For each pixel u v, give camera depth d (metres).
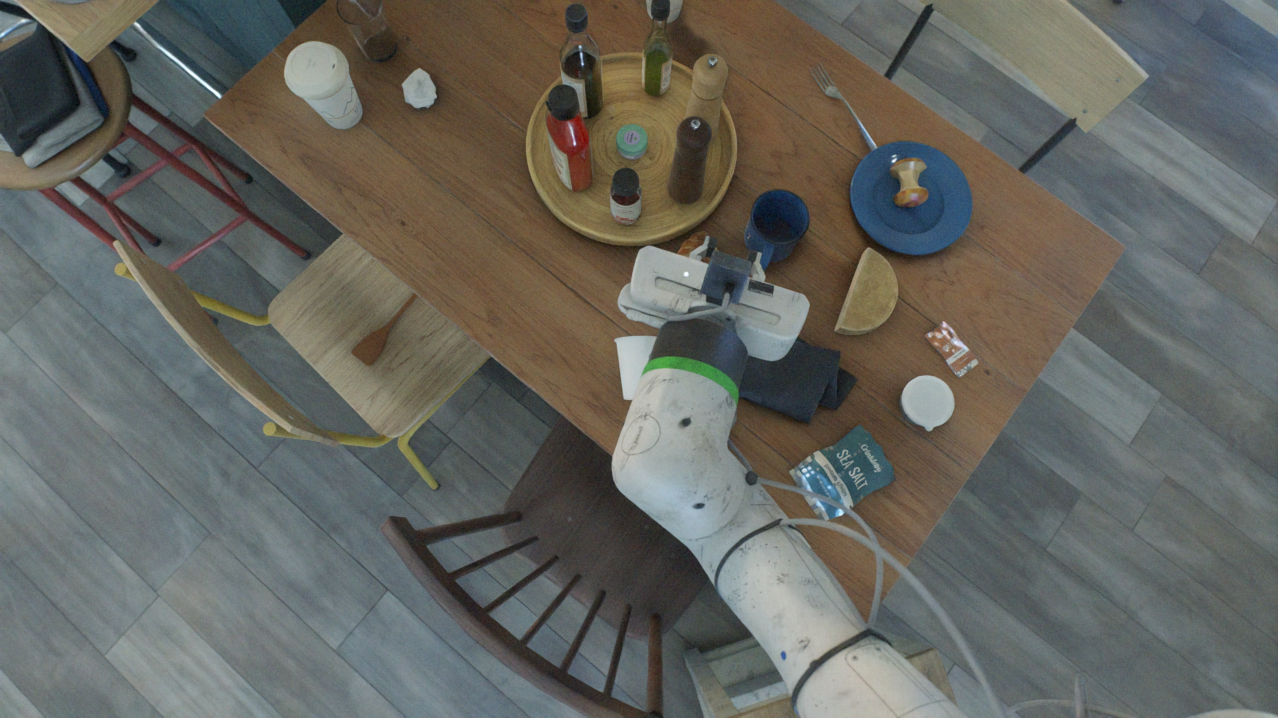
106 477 1.727
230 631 1.652
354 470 1.745
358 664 1.642
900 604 1.700
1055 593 1.712
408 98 1.126
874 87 1.178
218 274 1.854
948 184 1.125
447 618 1.671
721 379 0.698
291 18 1.272
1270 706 1.661
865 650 0.585
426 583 0.823
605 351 1.063
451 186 1.120
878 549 0.516
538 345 1.063
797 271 1.099
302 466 1.744
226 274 1.854
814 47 1.193
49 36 1.227
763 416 1.046
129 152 1.930
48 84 1.204
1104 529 1.750
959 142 1.157
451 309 1.073
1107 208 1.955
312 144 1.132
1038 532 1.745
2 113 1.201
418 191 1.117
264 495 1.726
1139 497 1.771
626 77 1.141
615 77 1.140
